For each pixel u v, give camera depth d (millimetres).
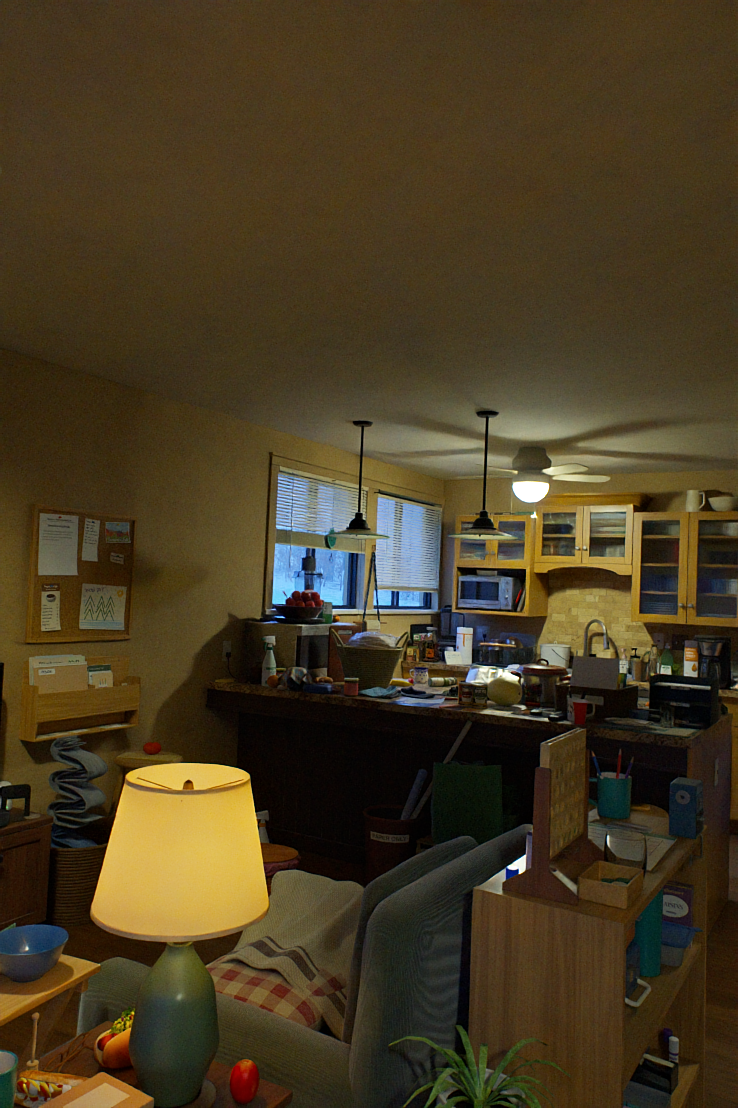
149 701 4527
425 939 1577
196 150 1971
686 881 2169
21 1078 1492
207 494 4885
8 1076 1391
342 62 1622
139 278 2814
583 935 1518
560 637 6858
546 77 1643
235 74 1675
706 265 2516
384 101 1743
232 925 1401
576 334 3212
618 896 1554
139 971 1918
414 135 1866
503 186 2080
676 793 2058
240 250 2541
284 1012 1944
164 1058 1423
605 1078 1487
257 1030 1698
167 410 4607
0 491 3755
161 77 1696
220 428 4972
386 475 6618
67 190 2204
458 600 6884
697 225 2255
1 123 1897
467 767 3901
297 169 2038
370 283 2766
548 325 3119
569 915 1532
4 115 1864
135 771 1545
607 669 4059
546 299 2849
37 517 3899
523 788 4220
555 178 2031
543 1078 1541
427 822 4474
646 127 1802
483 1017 1604
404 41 1554
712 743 3956
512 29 1511
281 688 4664
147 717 4517
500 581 6710
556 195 2116
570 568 6846
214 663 4958
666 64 1593
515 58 1590
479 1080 1383
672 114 1752
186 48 1602
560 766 1669
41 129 1913
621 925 1486
